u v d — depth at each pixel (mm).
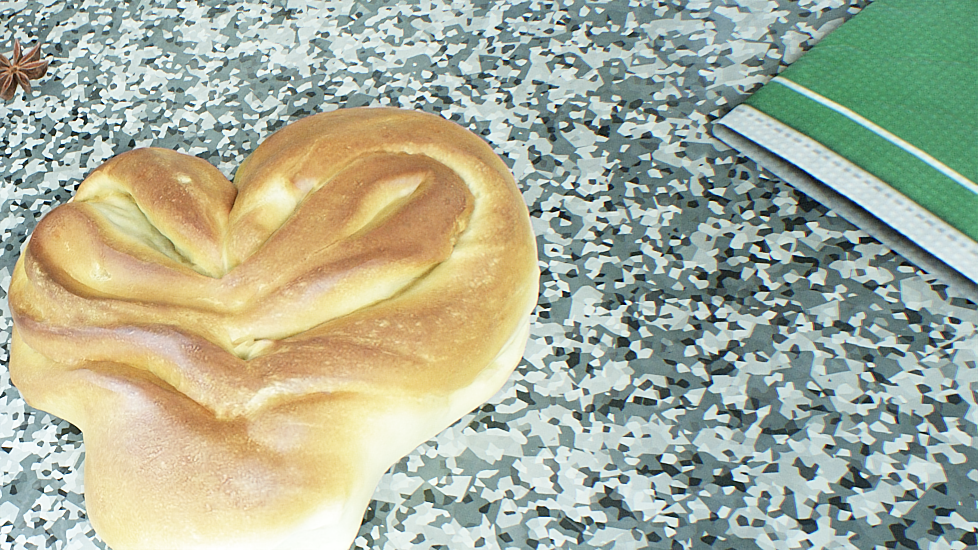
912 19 340
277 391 292
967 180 307
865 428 289
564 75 375
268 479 286
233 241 319
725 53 362
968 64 326
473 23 399
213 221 327
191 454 293
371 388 291
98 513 313
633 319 323
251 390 293
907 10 342
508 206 307
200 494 291
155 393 303
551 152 361
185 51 432
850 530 278
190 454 293
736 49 362
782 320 310
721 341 312
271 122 401
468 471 313
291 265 306
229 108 410
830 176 319
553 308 332
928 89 325
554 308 332
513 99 376
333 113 339
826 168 320
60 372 330
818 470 287
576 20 386
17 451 358
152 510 298
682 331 317
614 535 293
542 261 341
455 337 295
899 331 300
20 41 462
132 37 444
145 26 446
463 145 318
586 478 303
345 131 325
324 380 290
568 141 361
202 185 334
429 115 329
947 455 280
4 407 368
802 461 289
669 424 304
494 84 382
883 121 324
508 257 302
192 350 302
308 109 399
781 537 281
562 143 361
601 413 311
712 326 315
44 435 358
